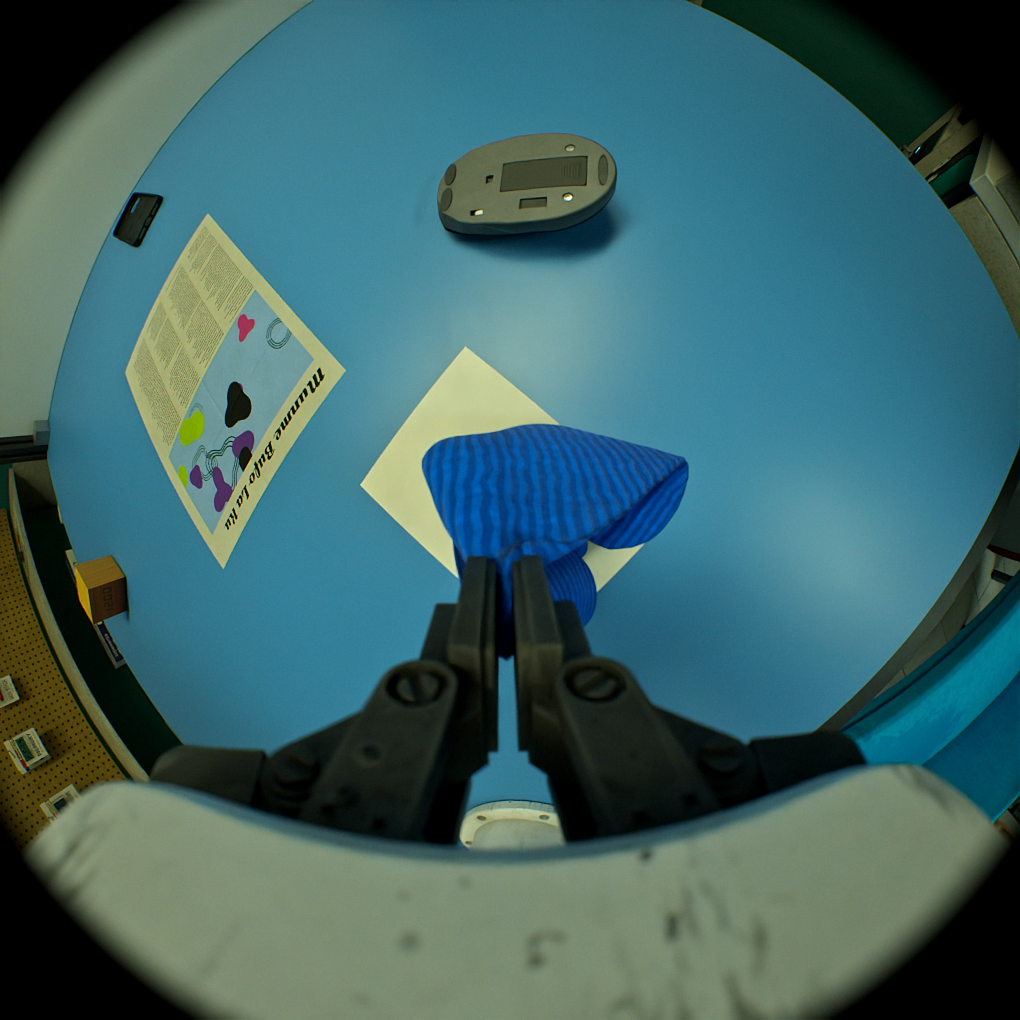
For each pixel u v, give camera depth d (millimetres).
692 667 203
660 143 153
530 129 164
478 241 184
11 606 400
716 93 132
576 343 186
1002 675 396
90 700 458
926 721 485
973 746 389
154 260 228
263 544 240
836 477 170
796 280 156
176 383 238
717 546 190
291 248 202
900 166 103
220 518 246
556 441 152
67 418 304
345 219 193
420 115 170
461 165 151
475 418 197
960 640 527
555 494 127
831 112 109
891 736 517
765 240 155
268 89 176
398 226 189
